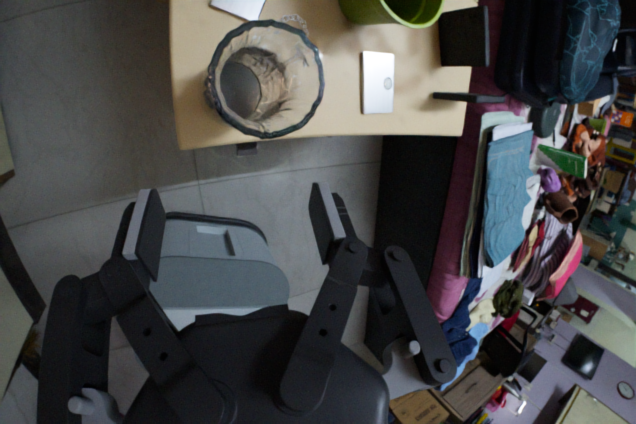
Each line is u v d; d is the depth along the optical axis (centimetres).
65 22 33.7
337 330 7.7
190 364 5.7
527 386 240.8
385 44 35.3
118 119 54.5
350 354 8.0
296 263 112.7
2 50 24.4
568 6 38.9
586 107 104.4
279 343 7.5
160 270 53.4
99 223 61.3
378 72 36.1
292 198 98.7
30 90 35.0
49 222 50.6
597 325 434.7
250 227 89.0
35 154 42.2
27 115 36.9
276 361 7.1
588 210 273.9
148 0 44.7
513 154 68.8
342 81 34.6
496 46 59.7
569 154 83.1
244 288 69.3
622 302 339.2
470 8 31.8
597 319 434.2
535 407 220.0
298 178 96.6
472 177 78.9
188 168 72.7
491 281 119.6
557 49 44.8
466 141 76.9
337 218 11.5
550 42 45.4
